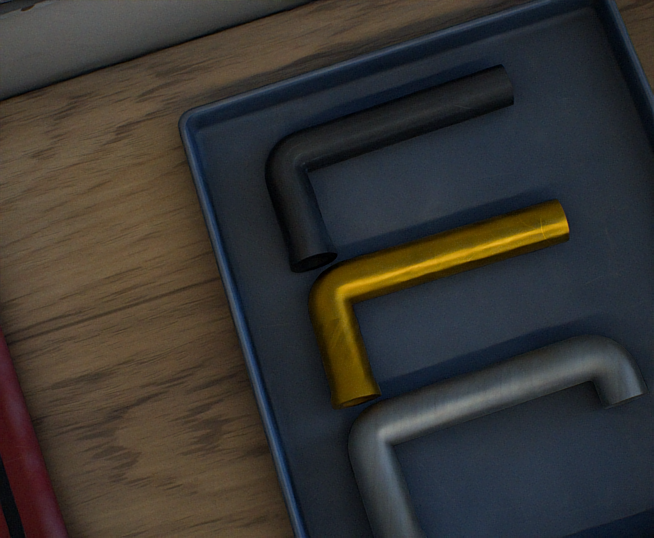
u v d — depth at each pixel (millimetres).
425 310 460
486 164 473
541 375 431
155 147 492
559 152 471
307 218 453
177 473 457
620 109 474
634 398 434
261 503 451
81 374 470
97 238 484
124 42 497
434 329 458
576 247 461
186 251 479
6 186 494
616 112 474
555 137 473
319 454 449
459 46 484
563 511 436
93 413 466
